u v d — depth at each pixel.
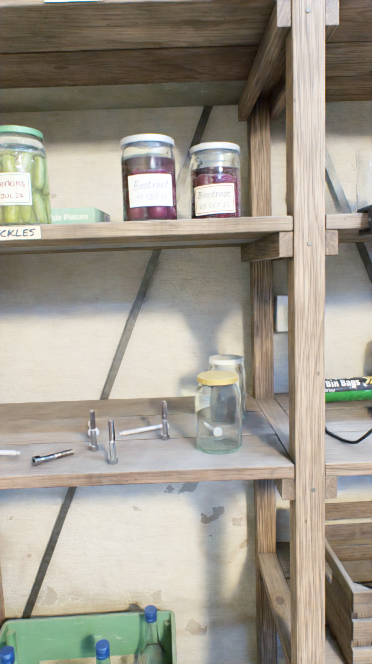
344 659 0.836
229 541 1.225
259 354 1.097
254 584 1.241
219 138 1.106
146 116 1.098
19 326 1.153
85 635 1.136
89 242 0.775
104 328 1.156
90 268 1.139
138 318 1.153
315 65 0.659
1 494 1.204
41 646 1.134
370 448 0.785
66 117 1.096
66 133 1.100
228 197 0.788
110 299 1.148
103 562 1.229
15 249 0.898
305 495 0.736
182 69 0.872
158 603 1.246
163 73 0.886
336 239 0.693
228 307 1.152
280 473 0.732
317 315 0.702
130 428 0.929
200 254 1.137
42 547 1.222
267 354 1.097
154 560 1.230
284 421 0.940
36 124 1.097
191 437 0.872
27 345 1.158
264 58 0.755
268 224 0.686
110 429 0.752
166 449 0.813
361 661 0.797
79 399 1.175
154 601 1.245
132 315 1.131
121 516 1.213
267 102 1.030
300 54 0.658
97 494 1.205
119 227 0.684
